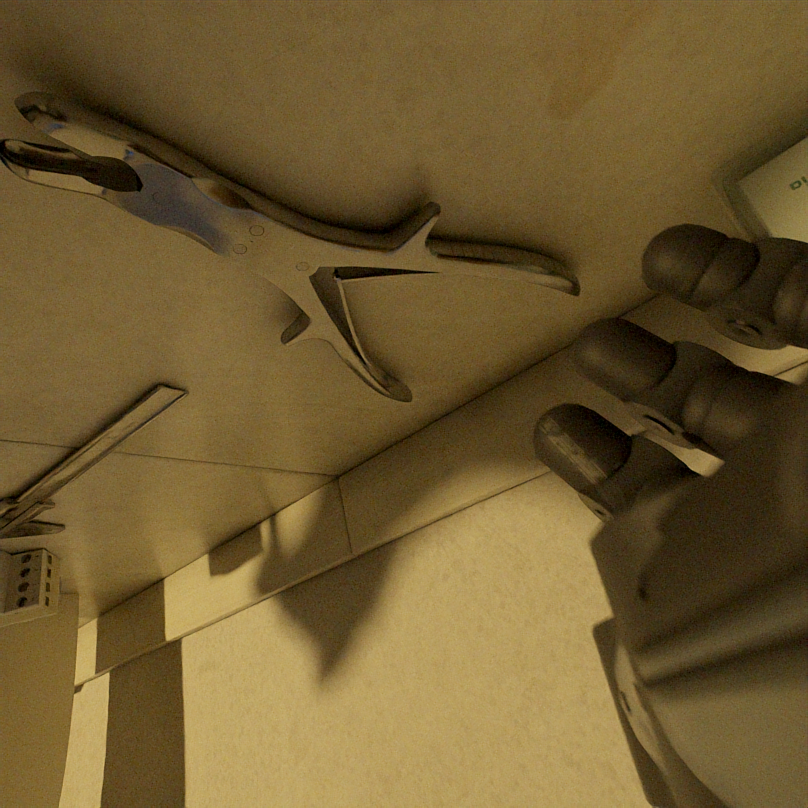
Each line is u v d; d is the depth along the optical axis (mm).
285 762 480
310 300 235
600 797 314
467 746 371
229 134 174
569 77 186
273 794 482
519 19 165
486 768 360
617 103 200
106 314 233
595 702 324
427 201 219
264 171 189
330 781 443
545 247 263
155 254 210
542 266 257
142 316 239
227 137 175
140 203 175
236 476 426
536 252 265
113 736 676
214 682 568
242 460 401
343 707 448
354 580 467
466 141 198
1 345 235
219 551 580
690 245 106
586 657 332
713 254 104
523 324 323
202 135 172
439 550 415
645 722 52
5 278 204
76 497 388
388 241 221
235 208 185
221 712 551
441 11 157
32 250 196
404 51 164
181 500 442
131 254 207
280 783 479
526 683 353
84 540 469
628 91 197
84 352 251
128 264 211
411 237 217
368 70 167
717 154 236
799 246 99
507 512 383
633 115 206
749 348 292
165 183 170
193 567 607
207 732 559
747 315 101
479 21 162
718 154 236
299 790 463
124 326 242
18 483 349
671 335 319
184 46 149
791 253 100
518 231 248
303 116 175
